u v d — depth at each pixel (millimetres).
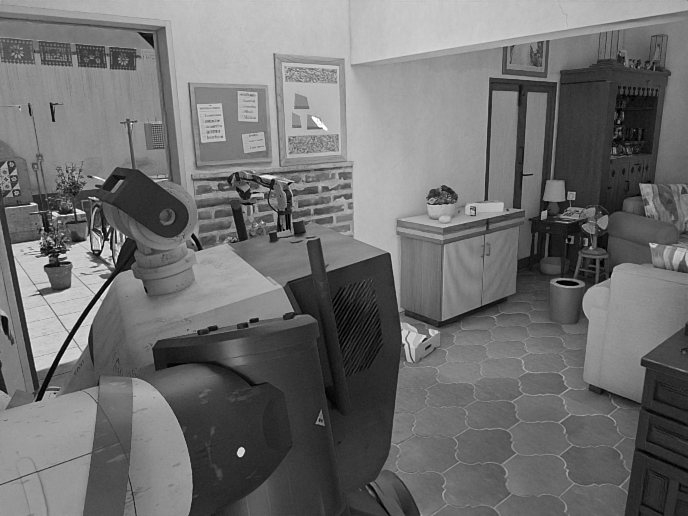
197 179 2903
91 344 687
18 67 7309
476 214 4041
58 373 3279
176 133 2786
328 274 495
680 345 1740
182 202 463
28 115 7496
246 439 285
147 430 246
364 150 3660
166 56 2704
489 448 2418
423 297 3894
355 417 547
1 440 209
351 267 505
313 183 3424
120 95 8252
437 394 2916
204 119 2852
